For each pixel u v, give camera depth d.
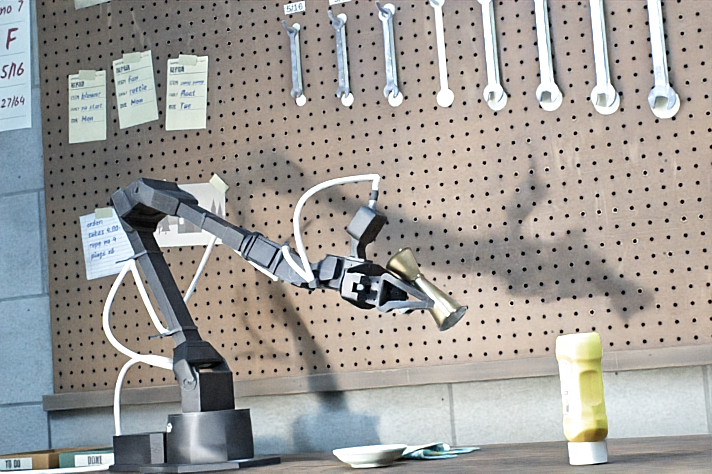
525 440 2.080
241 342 2.302
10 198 2.574
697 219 1.970
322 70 2.270
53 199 2.507
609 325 2.017
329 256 1.876
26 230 2.551
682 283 1.973
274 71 2.312
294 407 2.265
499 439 2.099
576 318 2.041
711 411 1.957
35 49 2.573
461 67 2.156
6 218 2.575
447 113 2.161
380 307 1.812
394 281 1.807
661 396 1.991
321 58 2.272
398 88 2.189
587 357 1.478
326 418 2.237
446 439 2.139
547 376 2.071
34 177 2.551
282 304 2.272
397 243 2.184
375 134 2.216
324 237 2.245
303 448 2.252
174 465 1.910
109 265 2.438
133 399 2.382
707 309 1.954
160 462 2.005
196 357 1.974
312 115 2.272
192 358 1.966
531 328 2.072
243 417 1.953
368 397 2.205
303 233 2.263
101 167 2.462
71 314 2.469
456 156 2.149
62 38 2.525
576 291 2.044
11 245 2.564
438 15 2.180
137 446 2.028
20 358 2.535
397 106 2.202
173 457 1.939
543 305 2.066
